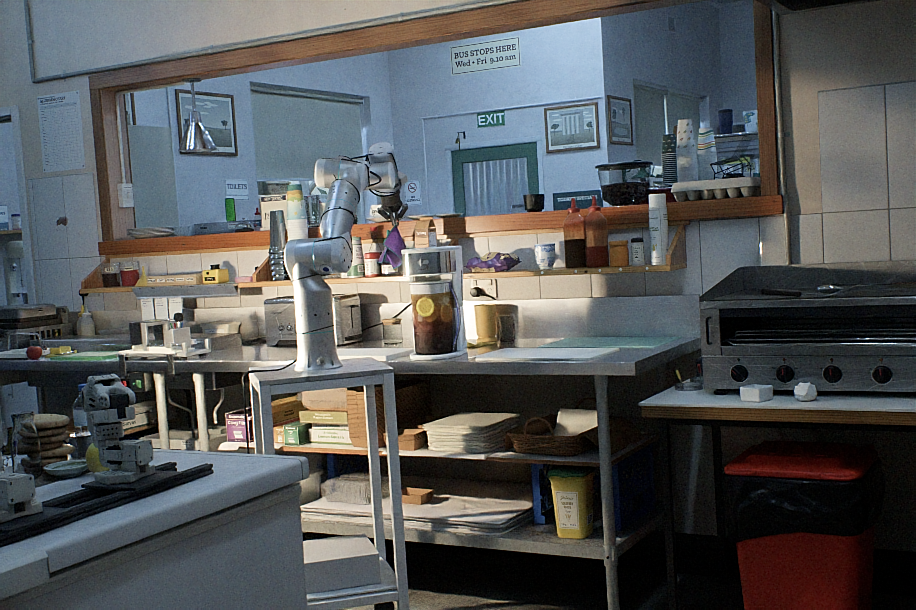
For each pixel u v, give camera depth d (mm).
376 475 3948
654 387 4260
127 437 5157
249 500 2294
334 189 3795
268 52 4968
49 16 5620
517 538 3834
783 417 3296
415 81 11777
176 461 2474
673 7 12633
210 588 2181
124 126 5622
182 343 4446
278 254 4882
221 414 5315
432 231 4498
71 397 5793
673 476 4256
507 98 11282
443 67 11602
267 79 10164
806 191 3926
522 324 4450
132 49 5375
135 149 6526
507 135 11320
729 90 14194
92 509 2021
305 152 10801
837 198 3871
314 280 3651
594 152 10887
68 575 1879
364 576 3650
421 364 3893
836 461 3300
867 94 3795
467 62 11459
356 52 4843
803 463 3336
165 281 5168
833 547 3280
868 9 3776
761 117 3959
